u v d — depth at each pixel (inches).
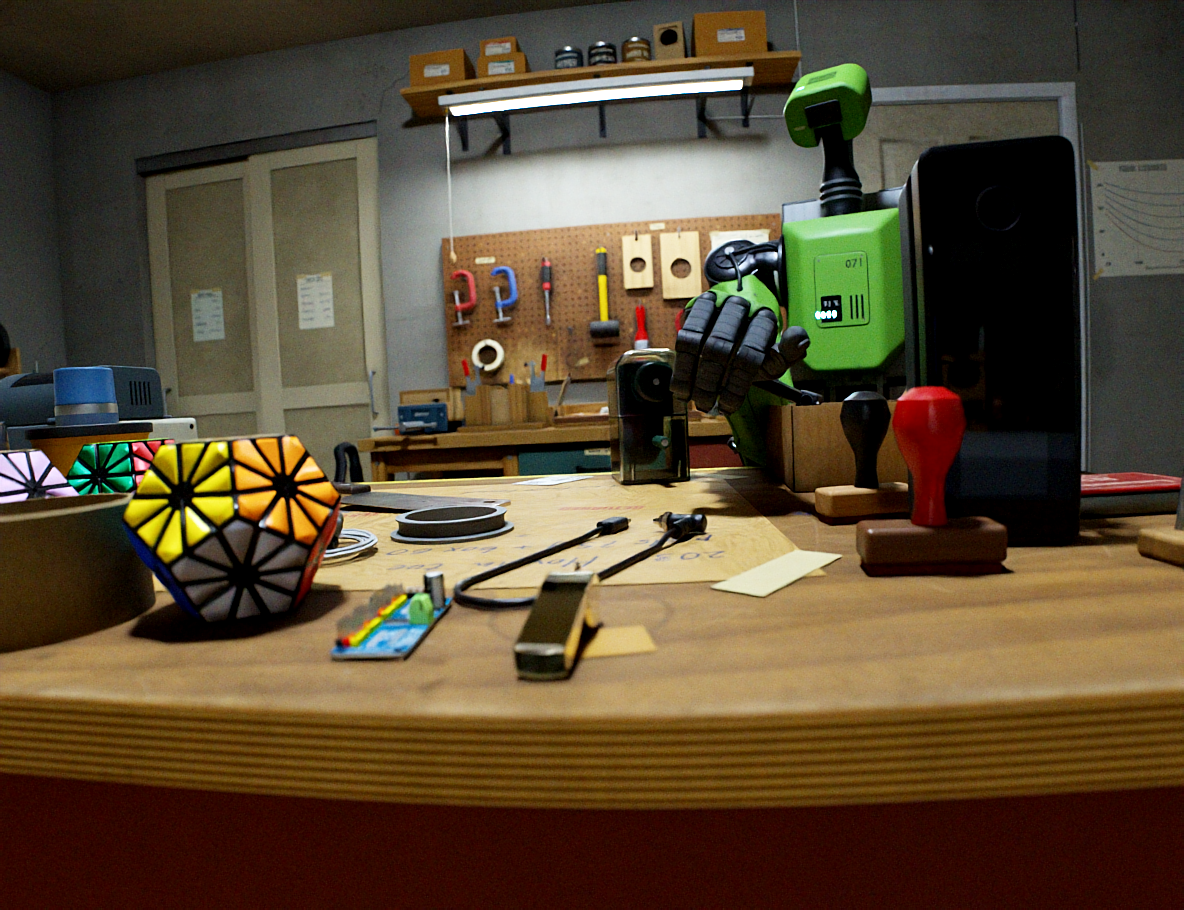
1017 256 11.04
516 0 88.35
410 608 8.88
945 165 11.23
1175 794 7.34
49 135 99.90
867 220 36.78
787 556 12.00
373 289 98.12
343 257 98.41
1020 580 9.51
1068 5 83.94
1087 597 8.46
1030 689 5.98
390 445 73.14
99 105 99.06
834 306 37.59
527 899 8.29
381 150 95.33
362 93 94.80
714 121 90.43
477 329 95.38
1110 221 86.16
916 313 12.77
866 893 7.84
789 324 40.00
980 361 11.41
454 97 79.06
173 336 103.77
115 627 9.39
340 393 100.11
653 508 18.63
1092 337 87.94
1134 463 88.89
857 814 7.75
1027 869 7.61
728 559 12.12
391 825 8.37
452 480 29.62
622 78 76.94
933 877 7.73
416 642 8.28
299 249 98.97
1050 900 7.62
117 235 100.73
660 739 6.18
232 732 6.64
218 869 8.73
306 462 10.21
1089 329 87.65
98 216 100.78
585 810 8.08
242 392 103.22
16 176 94.12
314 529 9.73
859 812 7.75
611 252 92.56
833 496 14.67
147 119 98.46
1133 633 7.07
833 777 6.05
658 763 6.20
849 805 7.75
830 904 7.89
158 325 103.67
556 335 94.37
